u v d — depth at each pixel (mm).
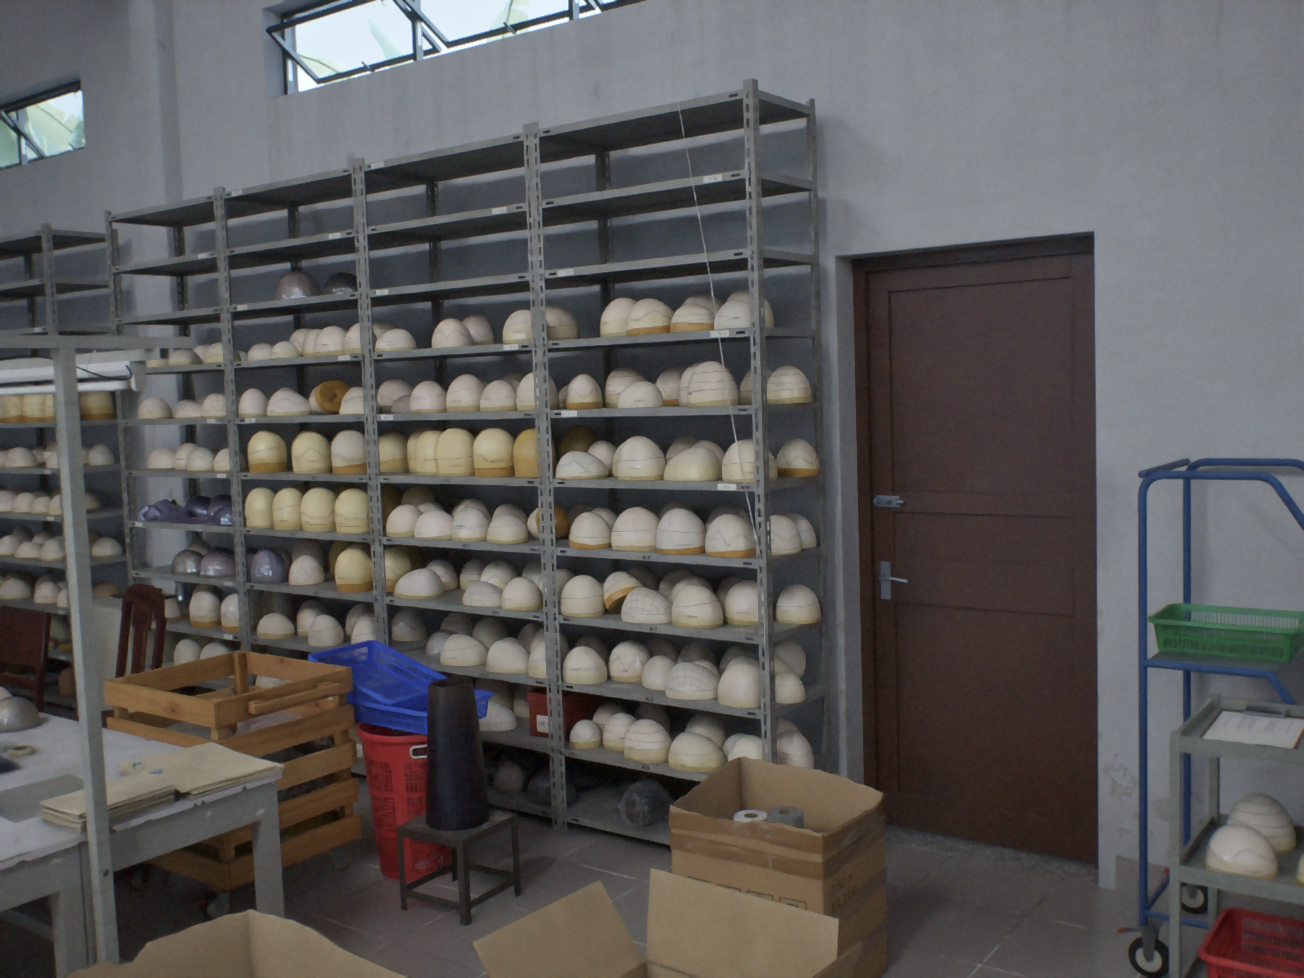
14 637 5671
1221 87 3939
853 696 4973
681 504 4985
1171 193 4054
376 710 4701
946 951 3932
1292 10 3803
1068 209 4252
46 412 7225
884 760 5034
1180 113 4017
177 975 2617
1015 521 4650
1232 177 3943
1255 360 3949
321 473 5890
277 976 2674
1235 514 4021
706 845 3633
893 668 4976
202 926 2657
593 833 5096
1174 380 4097
